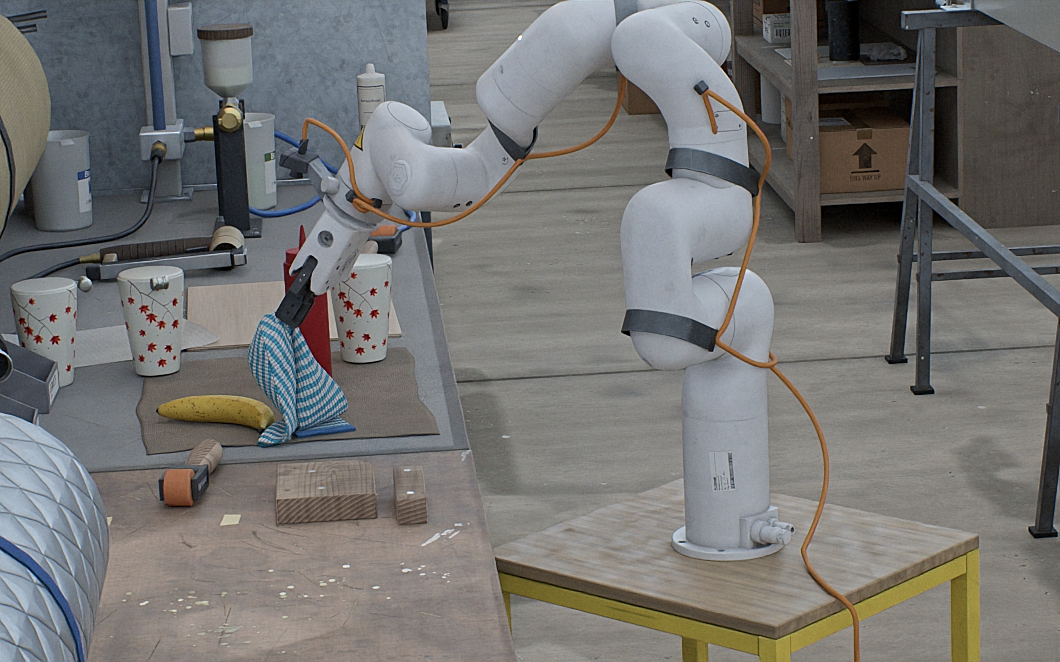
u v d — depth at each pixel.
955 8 7.006
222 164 4.750
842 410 6.937
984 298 8.029
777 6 10.111
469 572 2.967
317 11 5.199
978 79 8.852
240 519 3.187
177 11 5.035
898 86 8.797
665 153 10.539
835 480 6.365
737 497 3.147
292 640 2.786
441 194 3.292
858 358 7.444
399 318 4.118
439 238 9.194
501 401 7.163
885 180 8.952
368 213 3.372
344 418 3.586
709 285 3.092
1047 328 7.654
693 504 3.169
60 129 5.212
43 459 2.267
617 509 3.354
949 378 7.189
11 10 5.159
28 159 2.099
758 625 2.952
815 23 8.725
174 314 3.821
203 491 3.267
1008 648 5.271
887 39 9.753
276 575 2.986
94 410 3.684
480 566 2.985
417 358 3.879
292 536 3.117
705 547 3.166
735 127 3.081
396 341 3.981
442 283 8.535
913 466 6.445
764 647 2.952
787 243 8.877
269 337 3.467
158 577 2.997
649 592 3.055
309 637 2.792
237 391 3.743
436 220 9.488
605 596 3.092
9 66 2.125
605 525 3.295
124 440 3.535
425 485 3.285
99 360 3.946
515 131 3.224
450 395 3.678
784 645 2.950
